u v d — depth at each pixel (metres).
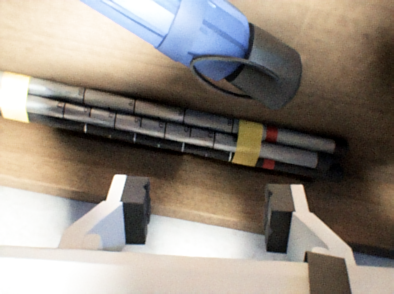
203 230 0.426
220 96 0.399
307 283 0.119
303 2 0.321
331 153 0.422
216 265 0.124
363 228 0.437
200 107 0.412
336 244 0.143
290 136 0.415
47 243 0.391
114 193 0.163
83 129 0.409
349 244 0.430
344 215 0.441
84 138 0.430
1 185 0.405
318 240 0.146
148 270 0.122
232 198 0.426
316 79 0.375
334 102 0.393
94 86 0.404
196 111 0.411
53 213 0.406
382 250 0.433
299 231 0.155
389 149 0.433
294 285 0.119
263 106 0.404
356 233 0.432
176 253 0.408
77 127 0.408
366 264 0.440
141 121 0.402
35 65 0.391
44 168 0.405
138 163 0.427
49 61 0.386
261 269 0.123
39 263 0.123
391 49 0.345
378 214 0.449
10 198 0.406
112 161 0.422
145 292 0.116
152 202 0.408
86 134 0.433
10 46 0.377
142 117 0.406
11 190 0.410
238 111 0.412
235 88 0.391
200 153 0.420
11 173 0.396
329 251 0.140
